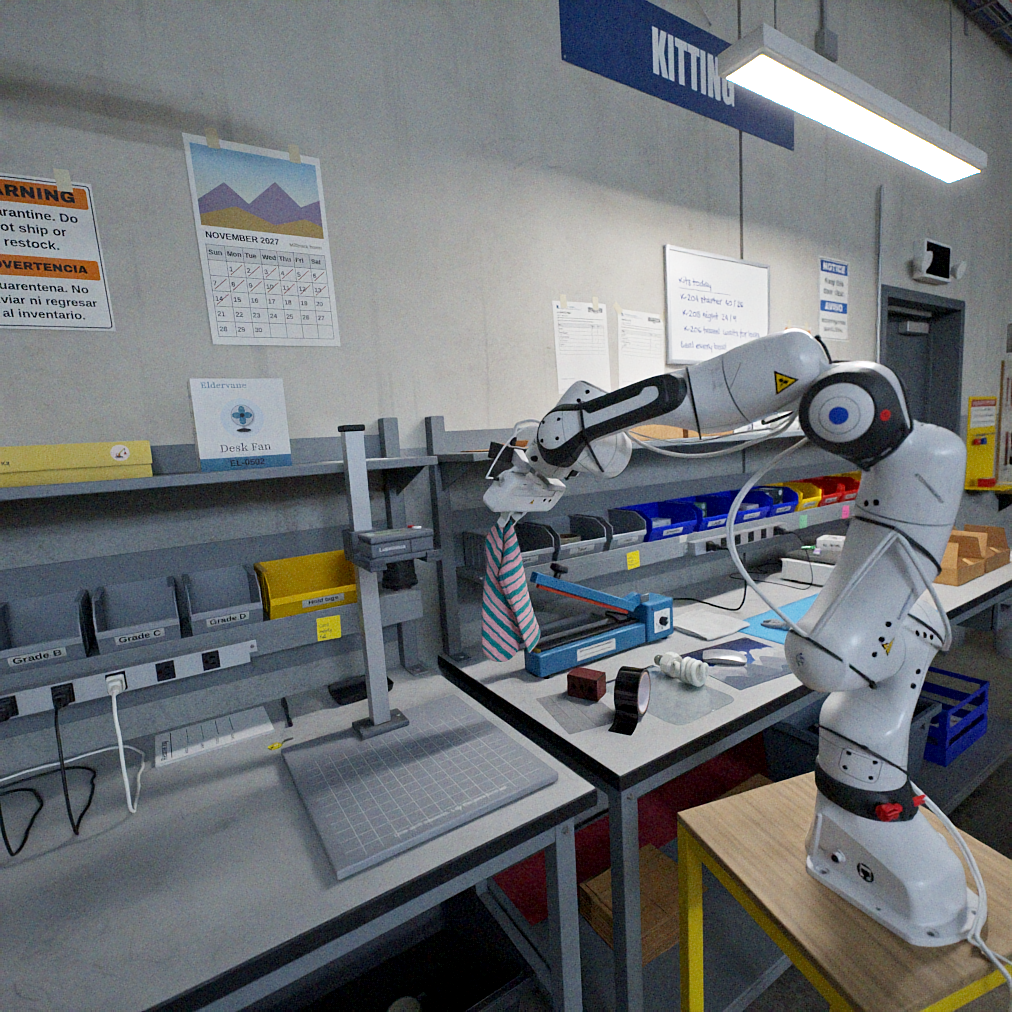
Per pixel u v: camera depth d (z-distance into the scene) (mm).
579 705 1245
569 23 1664
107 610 1161
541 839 934
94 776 1070
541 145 1649
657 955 1415
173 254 1185
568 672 1426
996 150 3387
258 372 1293
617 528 1861
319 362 1364
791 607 1814
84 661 1003
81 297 1108
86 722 1172
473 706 1273
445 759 1031
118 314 1143
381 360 1446
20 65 1029
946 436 660
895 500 680
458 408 1575
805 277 2416
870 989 638
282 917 722
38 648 974
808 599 1885
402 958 1314
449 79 1480
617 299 1854
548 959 1430
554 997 1022
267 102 1256
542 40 1621
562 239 1716
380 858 803
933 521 670
